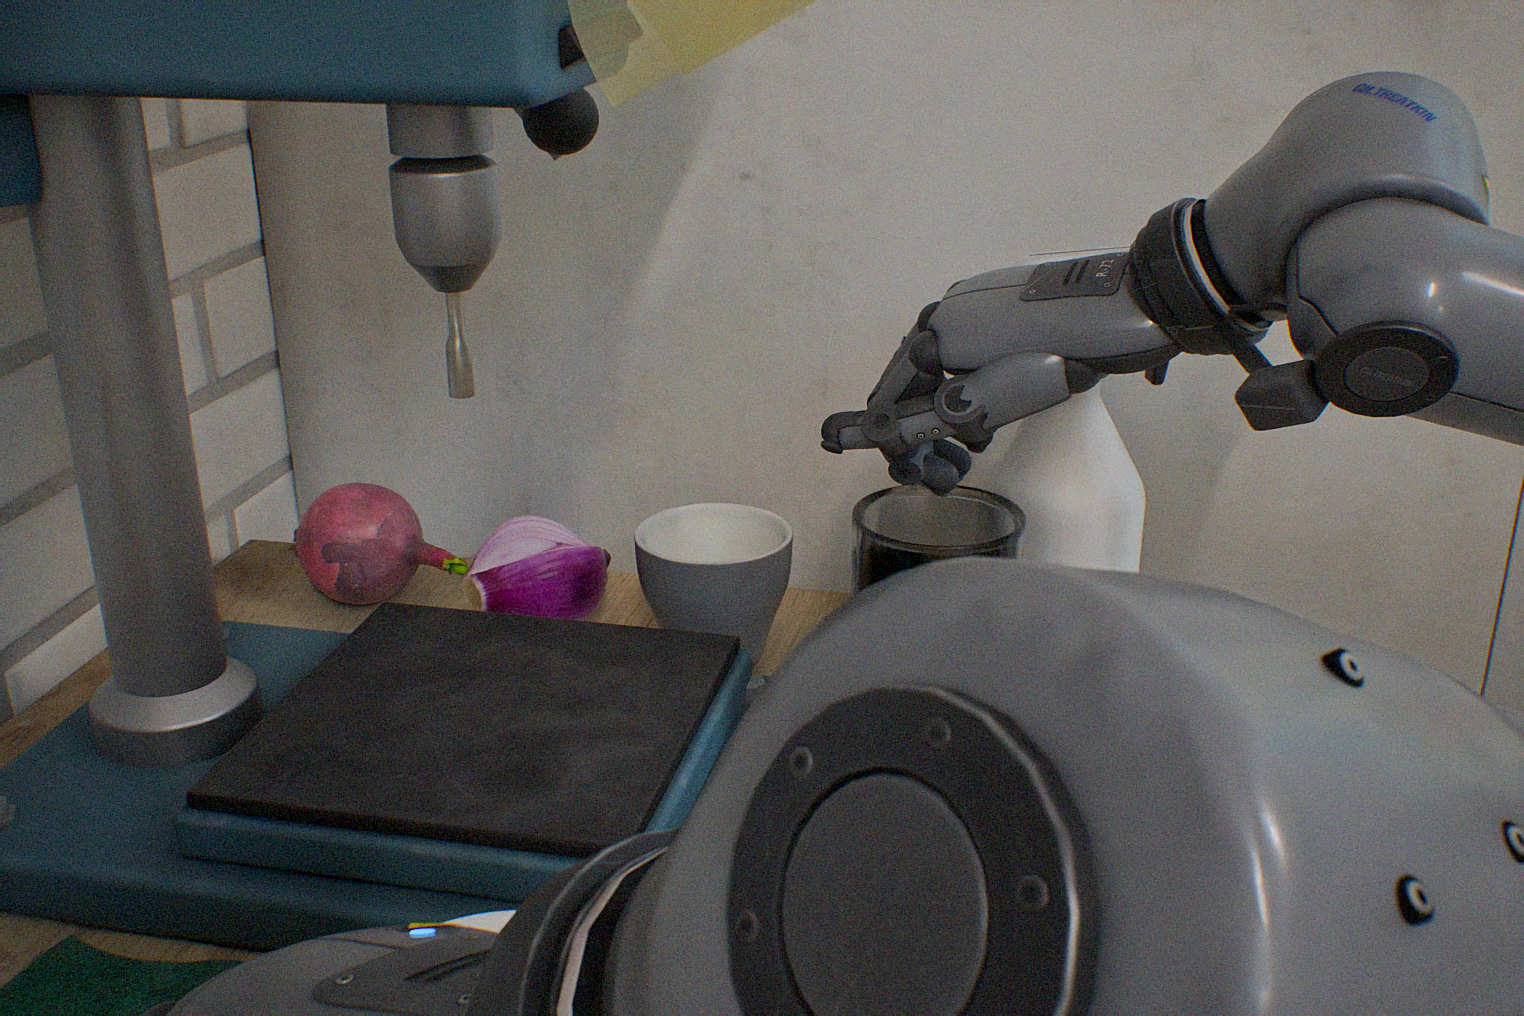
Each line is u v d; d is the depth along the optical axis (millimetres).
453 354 617
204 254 940
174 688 693
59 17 547
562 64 533
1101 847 134
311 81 536
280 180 983
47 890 630
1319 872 128
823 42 879
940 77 872
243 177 975
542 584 838
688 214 934
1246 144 851
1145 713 135
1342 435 899
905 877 142
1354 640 171
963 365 647
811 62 884
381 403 1028
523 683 703
